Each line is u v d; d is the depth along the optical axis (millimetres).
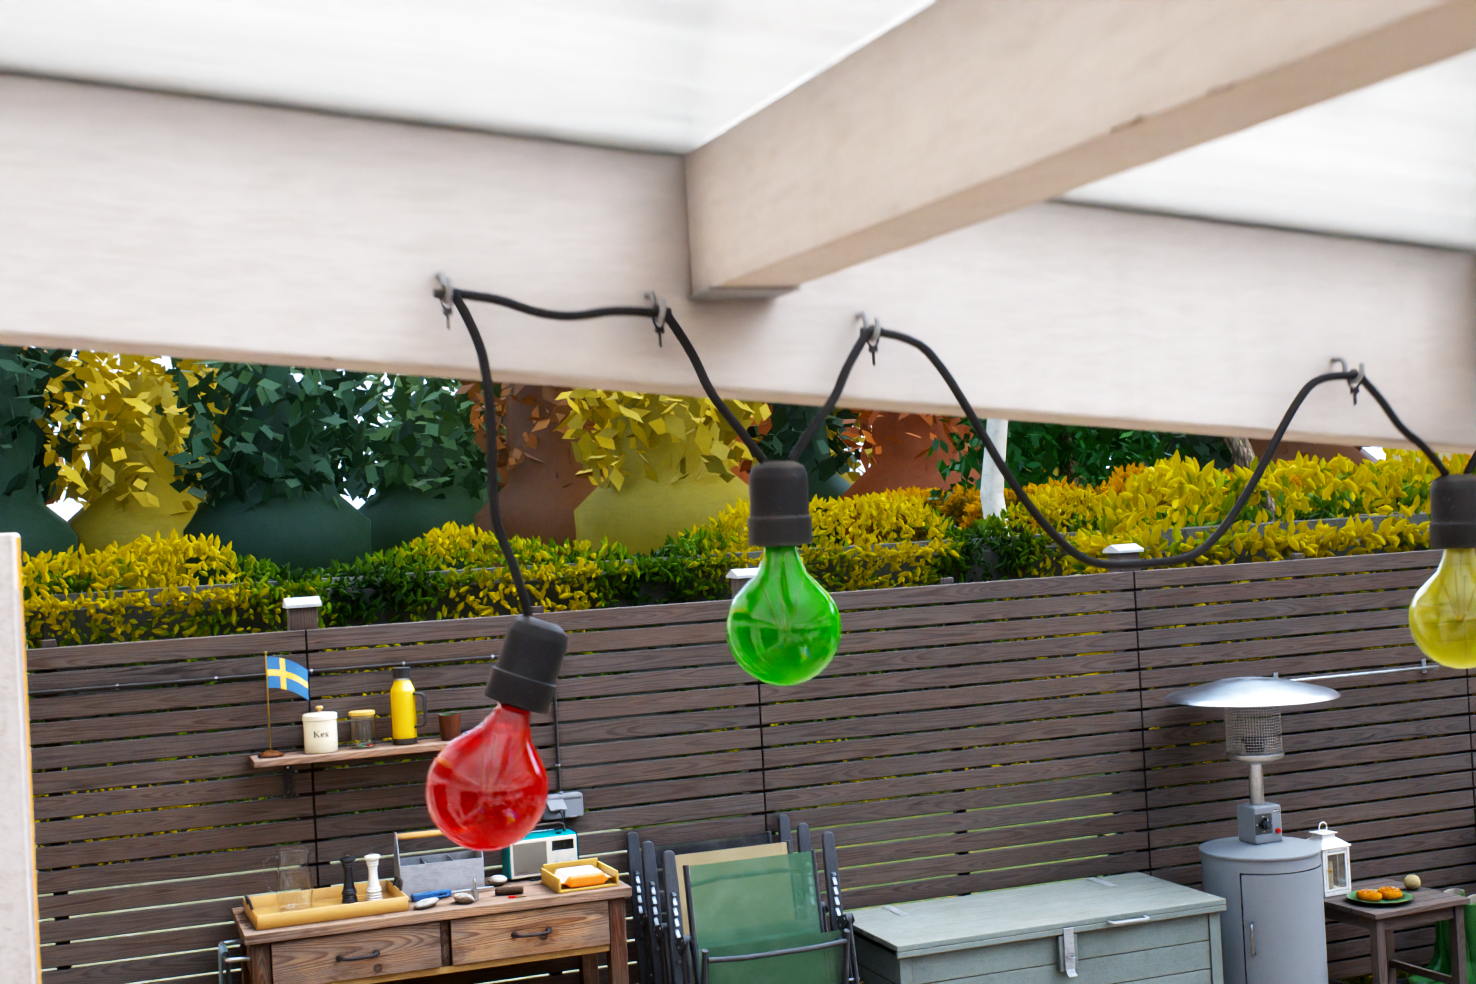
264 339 866
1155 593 7168
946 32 660
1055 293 1012
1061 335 1013
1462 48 476
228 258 861
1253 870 6685
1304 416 1066
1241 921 6708
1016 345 1003
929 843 6803
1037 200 689
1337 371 1075
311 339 873
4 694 1564
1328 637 7441
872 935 6276
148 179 850
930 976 6157
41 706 5768
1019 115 614
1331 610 7450
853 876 6694
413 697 6061
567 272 917
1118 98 557
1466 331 1108
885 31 708
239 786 5964
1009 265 1003
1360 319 1082
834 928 6127
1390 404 1088
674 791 6471
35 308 832
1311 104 537
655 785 6448
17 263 830
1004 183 647
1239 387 1052
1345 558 7482
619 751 6405
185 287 854
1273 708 7340
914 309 982
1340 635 7461
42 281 833
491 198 905
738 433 917
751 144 847
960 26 650
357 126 884
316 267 875
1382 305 1088
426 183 894
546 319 913
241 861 5960
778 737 6610
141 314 847
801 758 6638
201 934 5910
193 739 5920
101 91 844
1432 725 7606
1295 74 496
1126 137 573
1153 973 6452
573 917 5852
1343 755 7448
